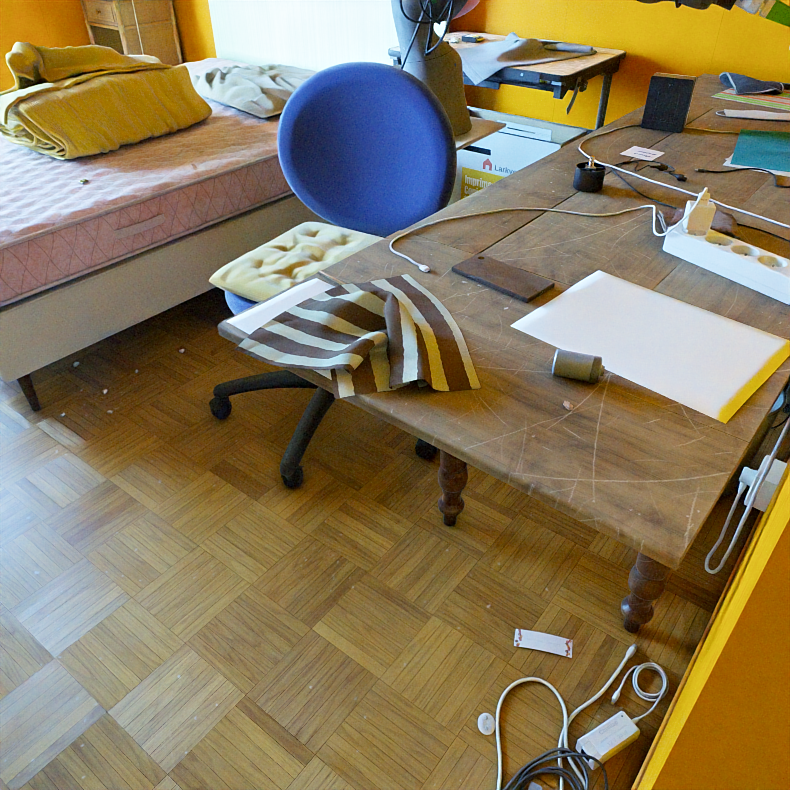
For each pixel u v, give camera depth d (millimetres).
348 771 1174
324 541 1583
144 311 2081
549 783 1156
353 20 2835
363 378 850
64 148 2125
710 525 1617
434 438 773
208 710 1262
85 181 2002
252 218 2270
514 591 1469
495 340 926
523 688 1293
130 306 2035
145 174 2064
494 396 825
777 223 1231
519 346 913
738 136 1654
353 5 2800
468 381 848
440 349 902
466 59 2168
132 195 1933
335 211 1831
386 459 1807
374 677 1312
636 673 1305
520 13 2491
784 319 966
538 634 1379
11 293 1753
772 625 292
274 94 2597
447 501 1560
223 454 1826
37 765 1184
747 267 1031
